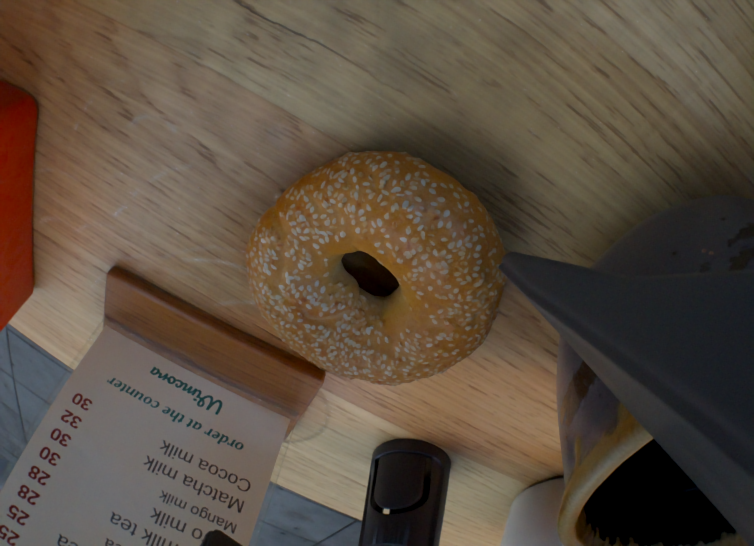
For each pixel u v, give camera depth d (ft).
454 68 0.445
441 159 0.506
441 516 0.728
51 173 0.589
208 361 0.724
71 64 0.484
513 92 0.449
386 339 0.559
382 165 0.459
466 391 0.710
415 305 0.527
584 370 0.395
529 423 0.736
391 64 0.452
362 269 0.607
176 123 0.522
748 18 0.338
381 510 0.800
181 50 0.466
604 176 0.483
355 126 0.498
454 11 0.410
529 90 0.445
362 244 0.493
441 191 0.463
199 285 0.668
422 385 0.716
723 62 0.375
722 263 0.316
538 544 0.705
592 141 0.463
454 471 0.845
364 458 0.859
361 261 0.600
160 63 0.477
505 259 0.208
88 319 0.765
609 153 0.466
